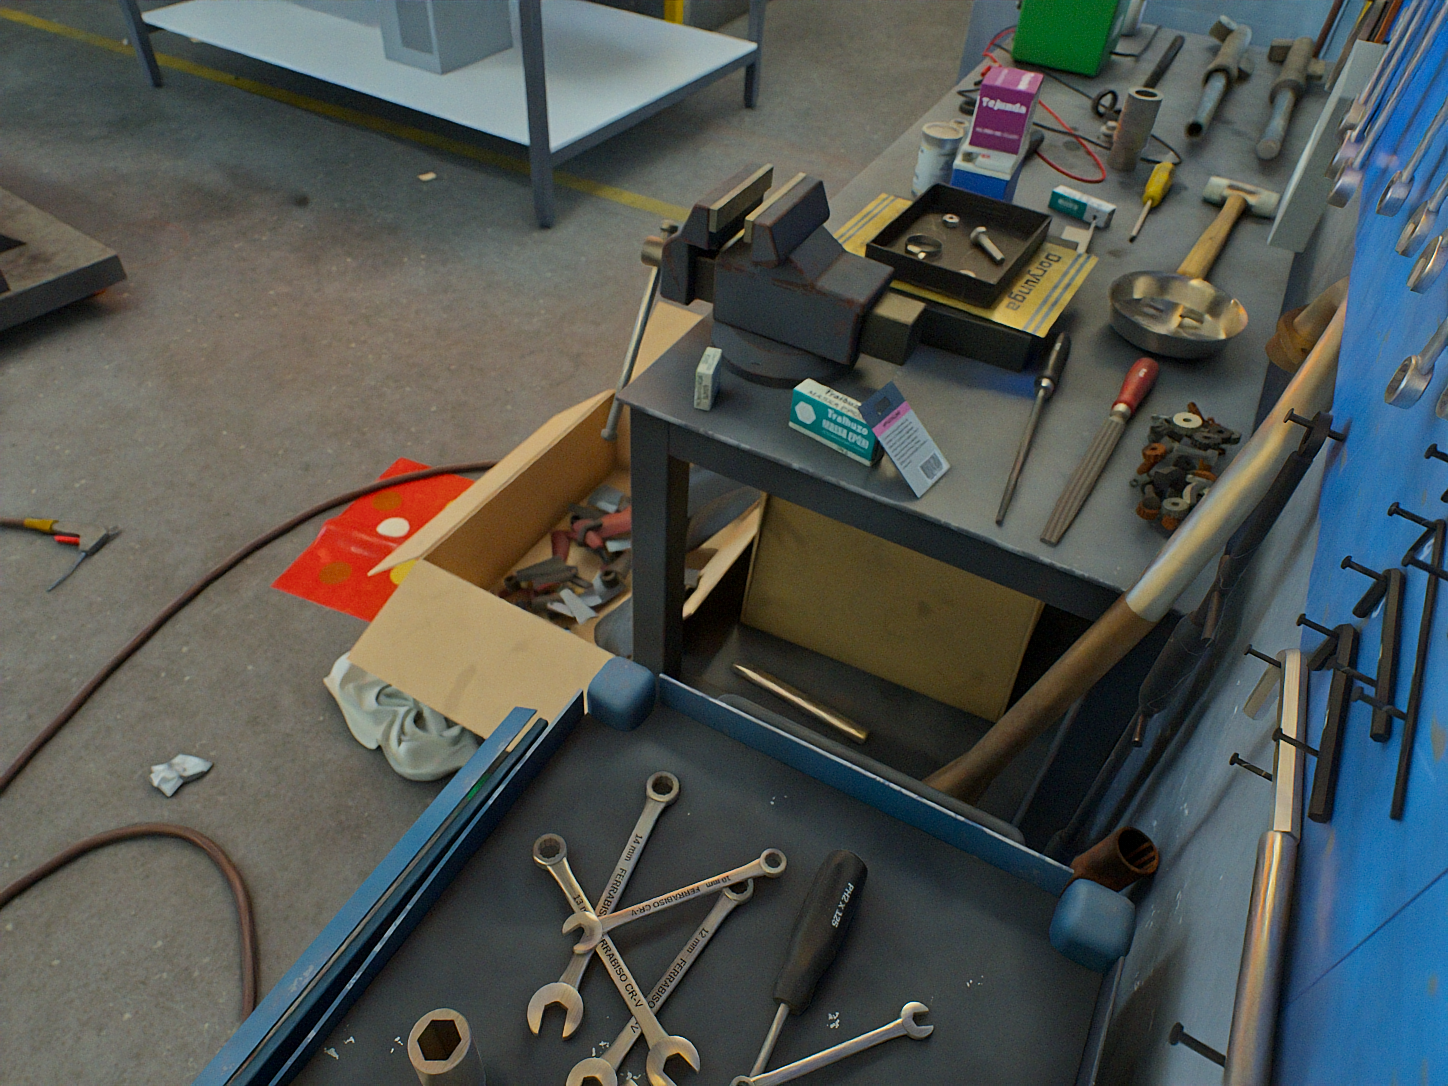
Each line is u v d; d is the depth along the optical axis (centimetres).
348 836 150.1
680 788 69.3
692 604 132.4
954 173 122.8
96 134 328.9
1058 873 63.2
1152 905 73.3
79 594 182.4
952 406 100.4
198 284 263.1
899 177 140.3
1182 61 184.6
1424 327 41.9
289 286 264.5
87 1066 125.3
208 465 210.3
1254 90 174.8
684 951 60.3
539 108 270.0
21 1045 126.7
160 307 254.1
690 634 138.1
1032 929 63.0
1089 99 167.2
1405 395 35.3
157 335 244.8
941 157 130.2
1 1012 129.4
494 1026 57.2
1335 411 52.4
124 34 399.9
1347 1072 22.4
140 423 219.5
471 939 60.8
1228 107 167.8
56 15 412.9
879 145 353.3
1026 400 101.8
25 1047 126.5
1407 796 25.2
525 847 65.4
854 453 92.9
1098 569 84.1
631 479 106.8
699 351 105.5
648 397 99.0
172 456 211.9
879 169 142.0
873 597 125.9
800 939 59.3
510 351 247.1
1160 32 197.2
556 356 246.4
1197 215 136.1
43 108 342.4
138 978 133.5
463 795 70.4
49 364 233.9
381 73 317.5
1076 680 85.3
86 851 146.2
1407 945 22.2
